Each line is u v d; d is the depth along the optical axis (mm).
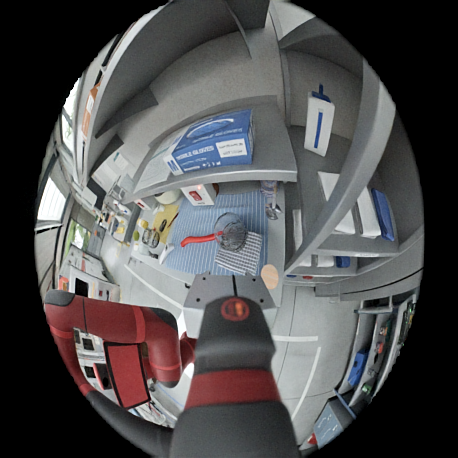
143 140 559
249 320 77
